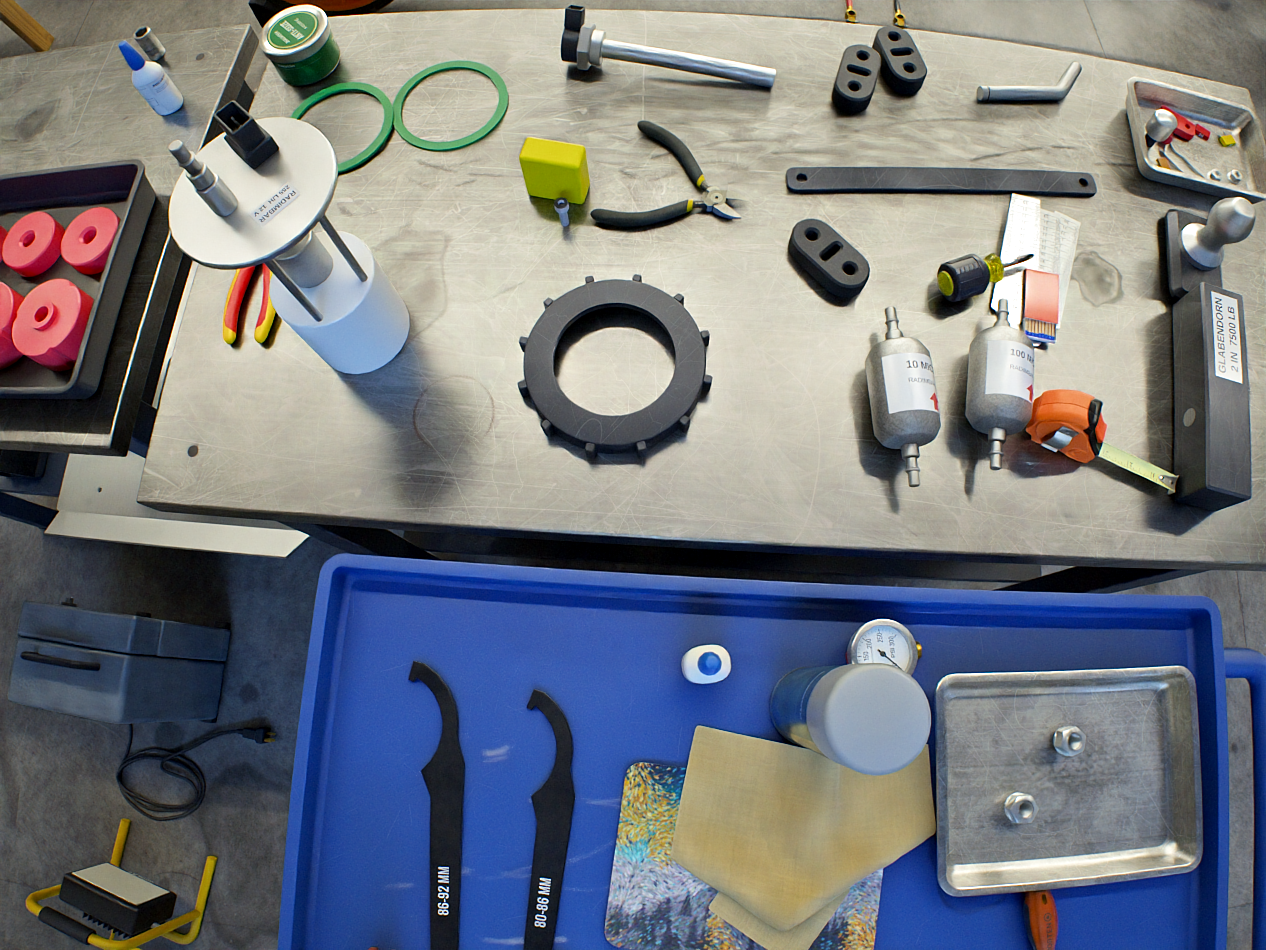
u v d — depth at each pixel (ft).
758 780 1.870
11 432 2.099
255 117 2.416
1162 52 6.042
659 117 2.362
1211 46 6.091
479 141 2.349
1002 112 2.364
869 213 2.246
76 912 4.154
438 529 2.060
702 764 1.890
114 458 4.346
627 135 2.343
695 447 2.041
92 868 3.849
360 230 2.263
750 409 2.069
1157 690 1.904
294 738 4.502
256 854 4.294
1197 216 2.175
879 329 2.133
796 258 2.178
